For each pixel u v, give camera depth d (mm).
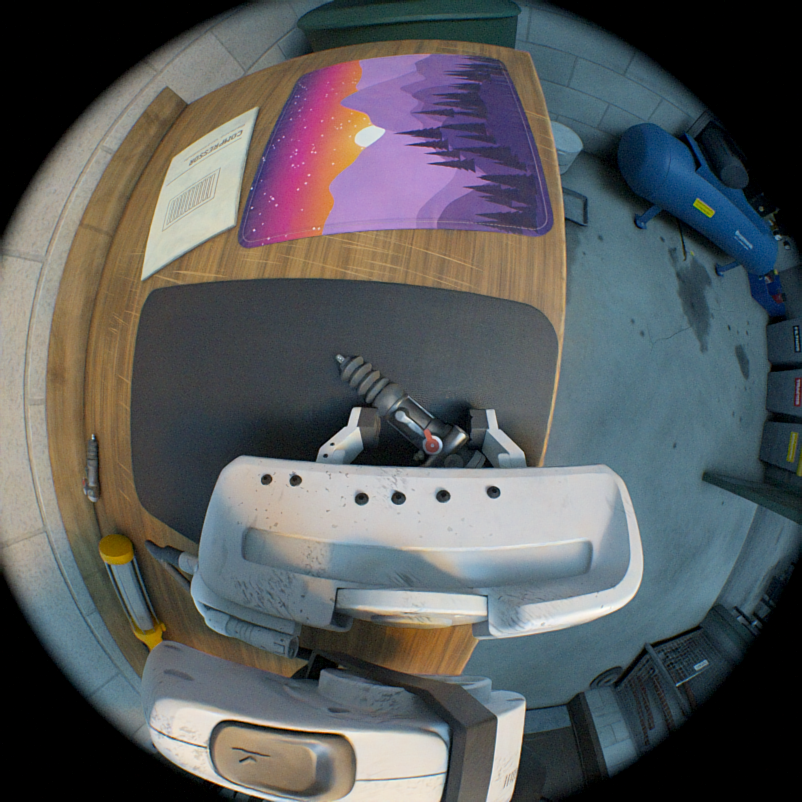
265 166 200
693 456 889
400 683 58
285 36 267
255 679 53
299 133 193
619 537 89
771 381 675
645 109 382
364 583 93
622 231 891
